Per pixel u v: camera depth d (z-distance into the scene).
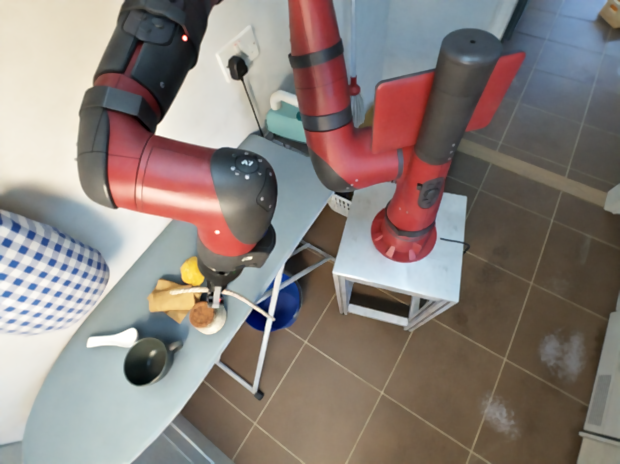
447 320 1.483
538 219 1.677
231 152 0.300
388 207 0.810
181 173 0.274
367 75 1.608
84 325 0.740
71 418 0.644
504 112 2.063
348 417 1.336
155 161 0.267
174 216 0.297
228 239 0.335
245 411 1.387
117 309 0.751
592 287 1.479
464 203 0.953
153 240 0.842
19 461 0.688
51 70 0.475
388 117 0.491
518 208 1.720
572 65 2.218
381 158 0.614
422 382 1.370
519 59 0.446
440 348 1.428
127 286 0.778
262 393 1.390
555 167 1.821
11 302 0.468
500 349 1.398
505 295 1.508
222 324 0.698
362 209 0.979
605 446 1.072
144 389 0.658
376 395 1.365
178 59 0.338
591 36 2.354
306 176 0.882
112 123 0.264
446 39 0.390
